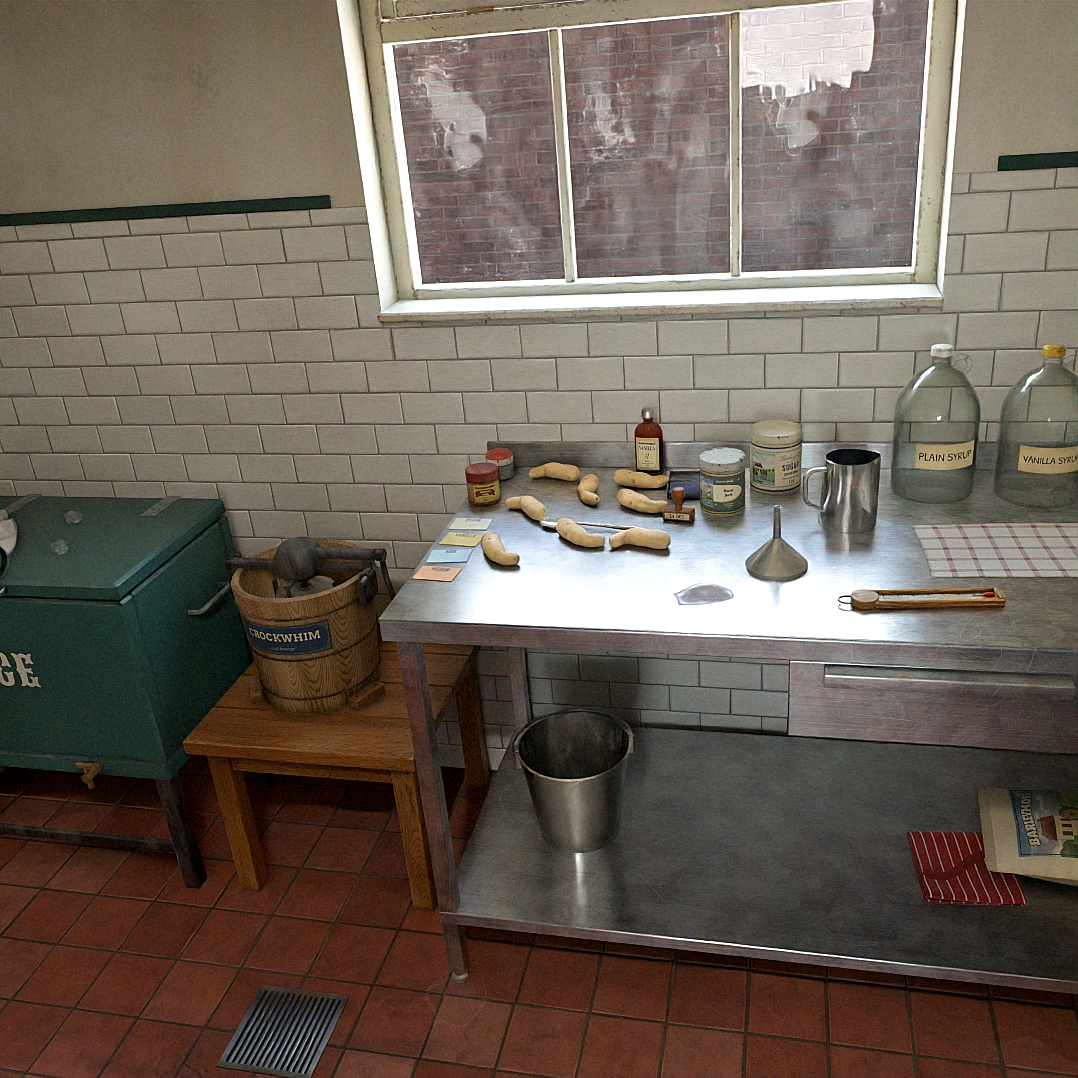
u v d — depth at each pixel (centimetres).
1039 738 162.6
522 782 247.1
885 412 219.8
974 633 160.5
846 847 218.8
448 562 198.1
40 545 236.0
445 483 250.1
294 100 219.6
